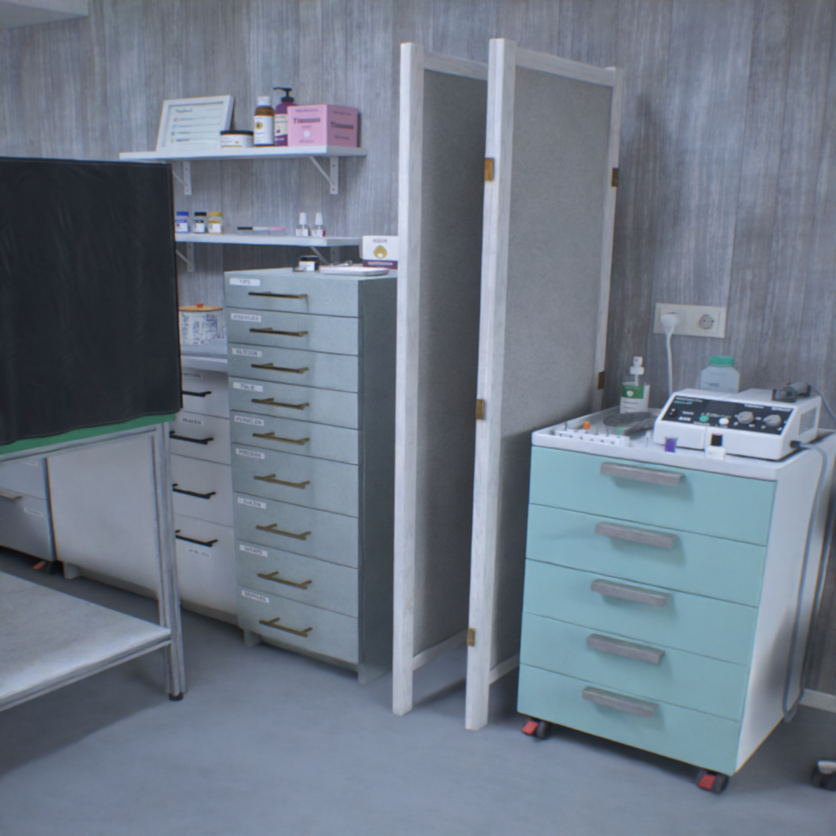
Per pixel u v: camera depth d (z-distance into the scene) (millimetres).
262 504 2353
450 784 1925
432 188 1935
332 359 2136
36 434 1797
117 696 2258
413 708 2225
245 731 2115
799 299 2067
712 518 1769
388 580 2334
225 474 2459
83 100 3102
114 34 2964
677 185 2151
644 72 2131
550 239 1996
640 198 2202
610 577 1911
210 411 2436
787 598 1913
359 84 2532
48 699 2236
